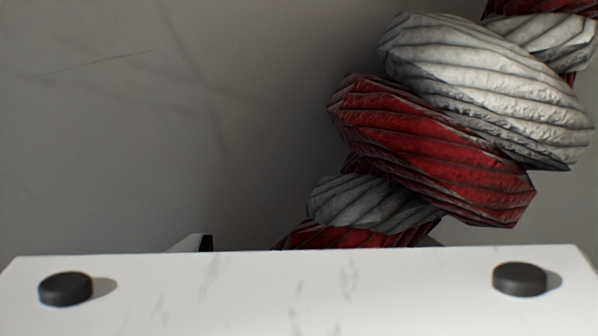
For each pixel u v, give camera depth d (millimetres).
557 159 133
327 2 154
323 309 89
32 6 145
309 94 164
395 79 143
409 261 99
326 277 96
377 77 142
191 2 150
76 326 87
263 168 171
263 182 173
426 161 131
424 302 90
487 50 127
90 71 153
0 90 152
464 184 131
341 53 160
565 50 132
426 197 137
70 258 103
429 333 83
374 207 144
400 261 100
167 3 149
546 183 186
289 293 93
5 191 164
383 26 159
